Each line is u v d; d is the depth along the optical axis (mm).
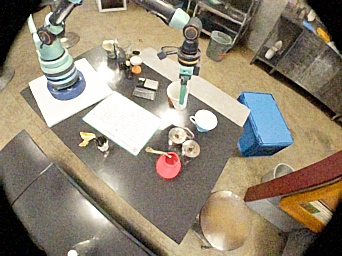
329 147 1851
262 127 1379
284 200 890
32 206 691
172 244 1093
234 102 1290
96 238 688
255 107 1491
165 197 573
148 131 697
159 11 357
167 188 590
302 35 1712
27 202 693
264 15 2202
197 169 648
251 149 1426
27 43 1899
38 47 496
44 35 450
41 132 1334
